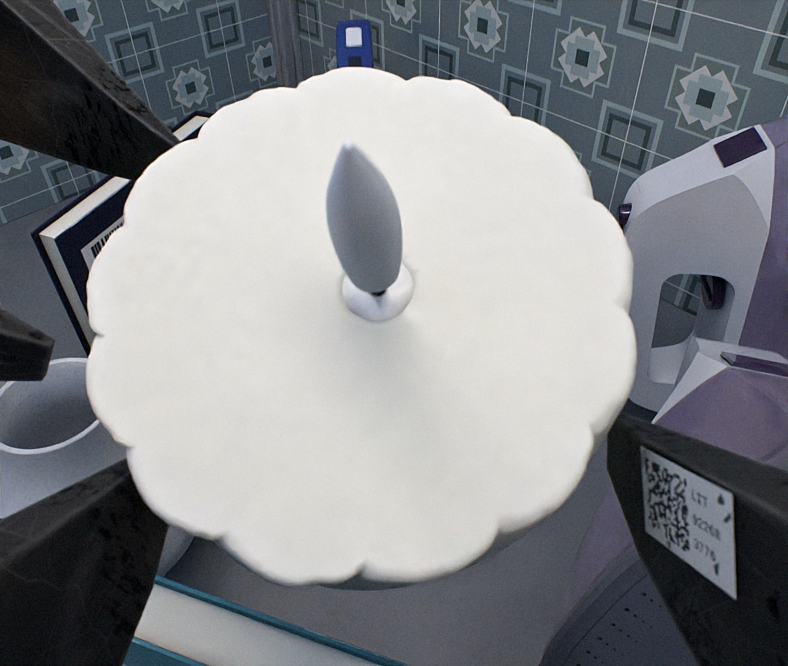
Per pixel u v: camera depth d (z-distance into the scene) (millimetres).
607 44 612
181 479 82
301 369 86
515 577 484
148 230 94
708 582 79
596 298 86
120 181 440
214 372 86
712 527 77
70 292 427
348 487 81
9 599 69
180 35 871
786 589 66
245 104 100
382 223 67
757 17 508
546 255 89
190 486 82
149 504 82
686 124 592
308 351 87
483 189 93
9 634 68
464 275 89
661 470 86
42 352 103
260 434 83
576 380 83
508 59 703
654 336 661
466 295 88
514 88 715
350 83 100
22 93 141
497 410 82
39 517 79
